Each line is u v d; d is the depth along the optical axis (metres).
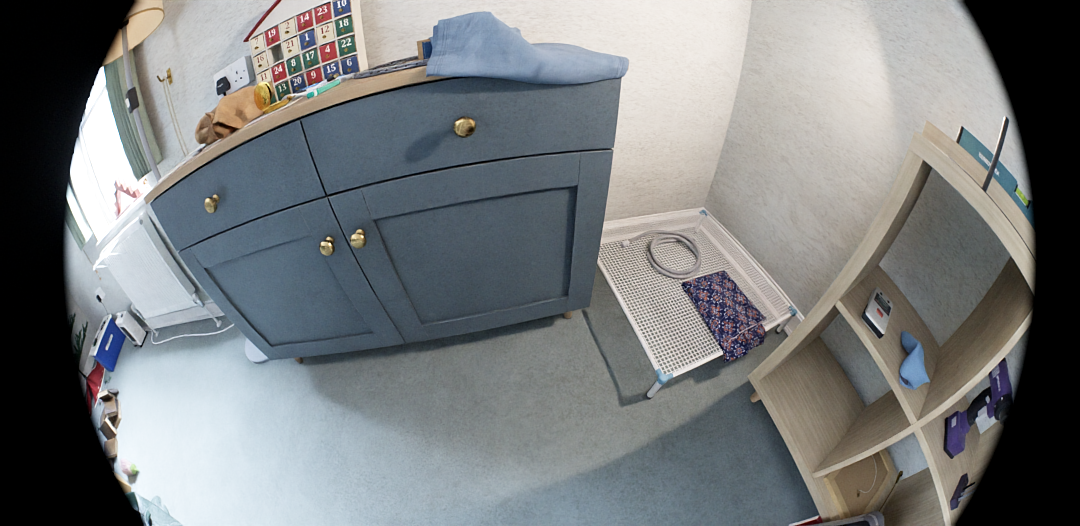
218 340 0.741
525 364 0.851
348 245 0.500
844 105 0.504
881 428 0.285
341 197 0.434
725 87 0.908
